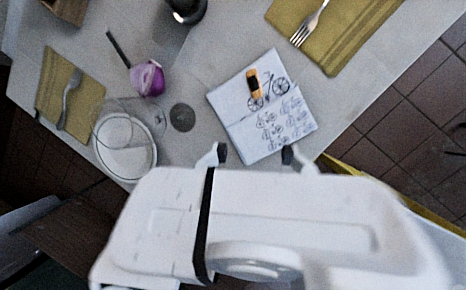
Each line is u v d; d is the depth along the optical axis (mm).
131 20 347
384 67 296
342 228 94
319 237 91
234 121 358
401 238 83
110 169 440
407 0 268
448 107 903
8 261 1062
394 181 1050
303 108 319
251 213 101
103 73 388
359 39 290
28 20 385
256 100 342
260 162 381
